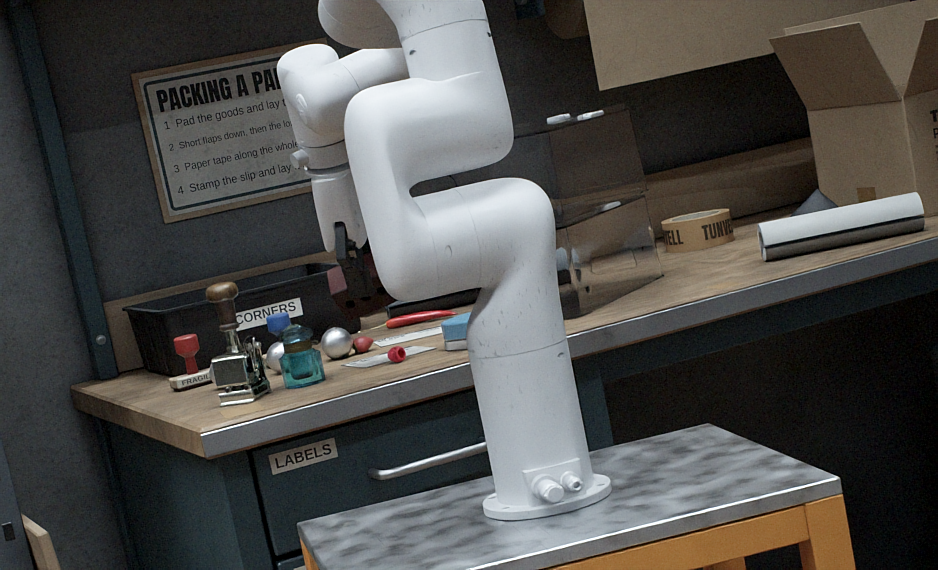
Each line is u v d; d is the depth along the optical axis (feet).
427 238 5.517
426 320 8.804
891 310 11.112
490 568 5.281
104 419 8.617
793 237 8.412
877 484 11.174
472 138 5.601
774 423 10.848
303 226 9.599
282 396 7.418
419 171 5.604
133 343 9.225
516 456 5.719
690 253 9.395
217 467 7.177
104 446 9.084
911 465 11.262
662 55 9.529
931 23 8.491
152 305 9.127
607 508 5.641
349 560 5.646
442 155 5.594
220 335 8.626
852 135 9.229
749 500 5.416
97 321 9.062
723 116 10.545
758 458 5.890
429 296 5.635
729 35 9.677
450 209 5.566
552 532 5.489
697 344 8.014
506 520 5.745
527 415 5.681
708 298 7.865
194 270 9.387
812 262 8.165
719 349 8.060
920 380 11.237
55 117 8.904
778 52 9.421
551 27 9.689
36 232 9.057
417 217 5.523
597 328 7.658
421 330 8.512
